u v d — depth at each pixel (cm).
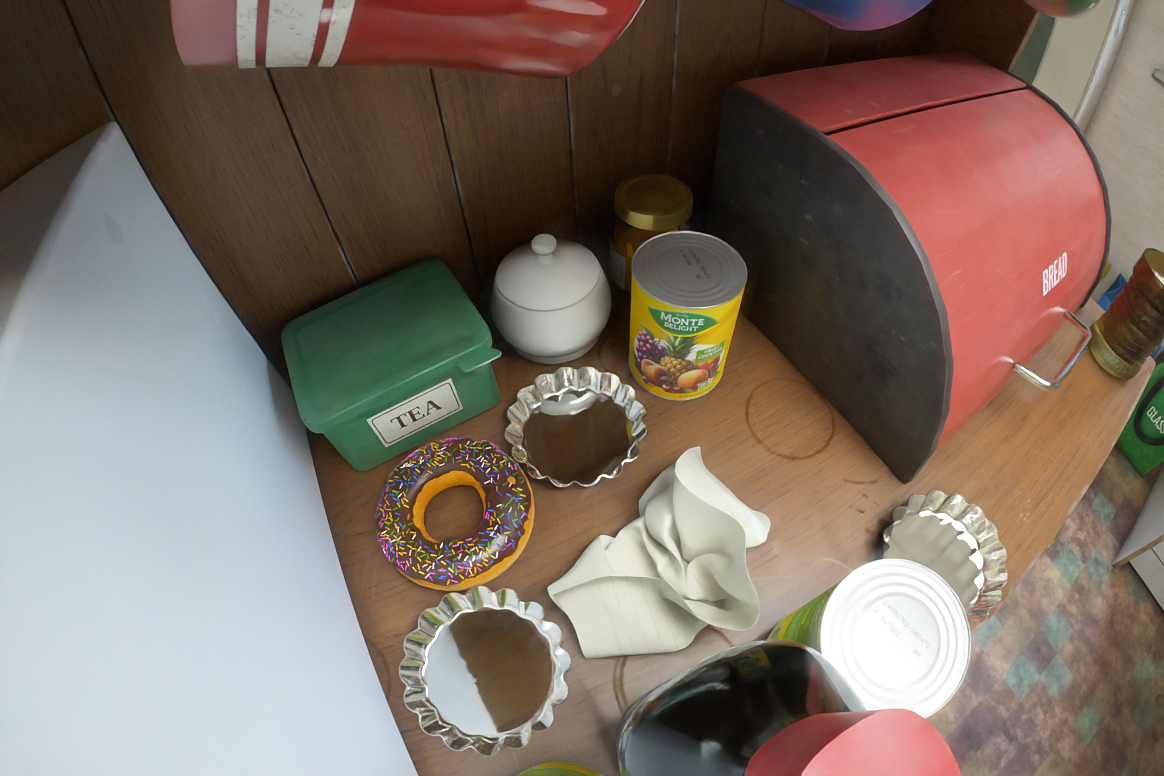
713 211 42.0
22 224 13.1
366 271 38.0
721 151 37.5
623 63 36.0
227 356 26.5
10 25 13.4
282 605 19.8
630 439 37.2
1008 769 72.5
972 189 29.1
